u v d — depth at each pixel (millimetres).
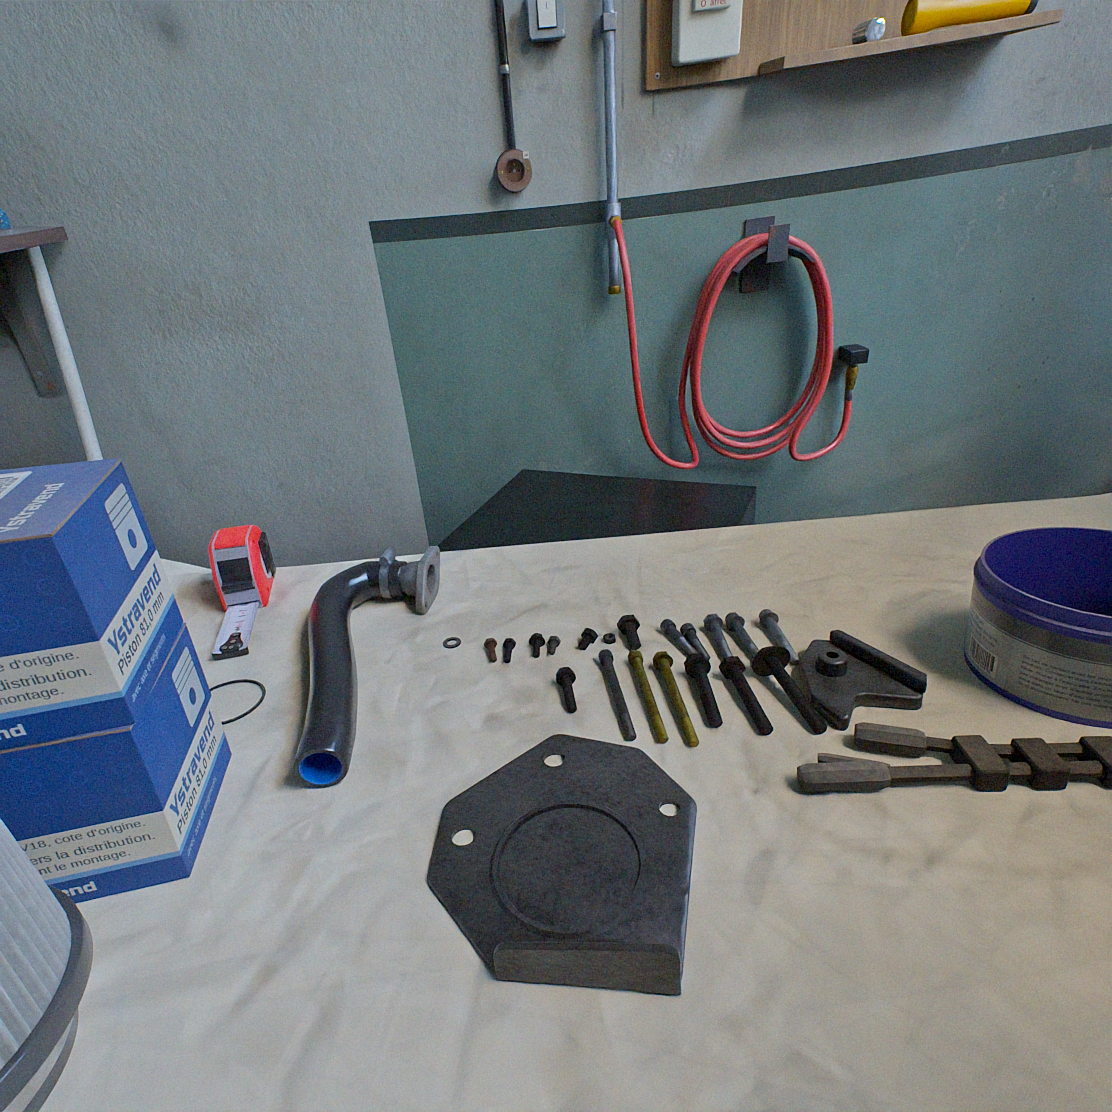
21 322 1606
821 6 1465
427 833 476
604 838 456
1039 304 1765
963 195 1647
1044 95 1583
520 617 685
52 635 386
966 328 1775
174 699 473
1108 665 495
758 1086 345
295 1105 355
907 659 591
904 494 1957
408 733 559
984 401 1859
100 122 1477
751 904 418
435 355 1699
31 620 380
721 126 1548
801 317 1729
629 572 742
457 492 1855
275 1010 393
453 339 1686
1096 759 477
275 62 1451
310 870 462
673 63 1465
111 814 438
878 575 701
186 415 1724
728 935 404
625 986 380
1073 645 499
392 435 1777
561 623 671
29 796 424
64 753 416
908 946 395
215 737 530
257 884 458
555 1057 360
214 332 1648
